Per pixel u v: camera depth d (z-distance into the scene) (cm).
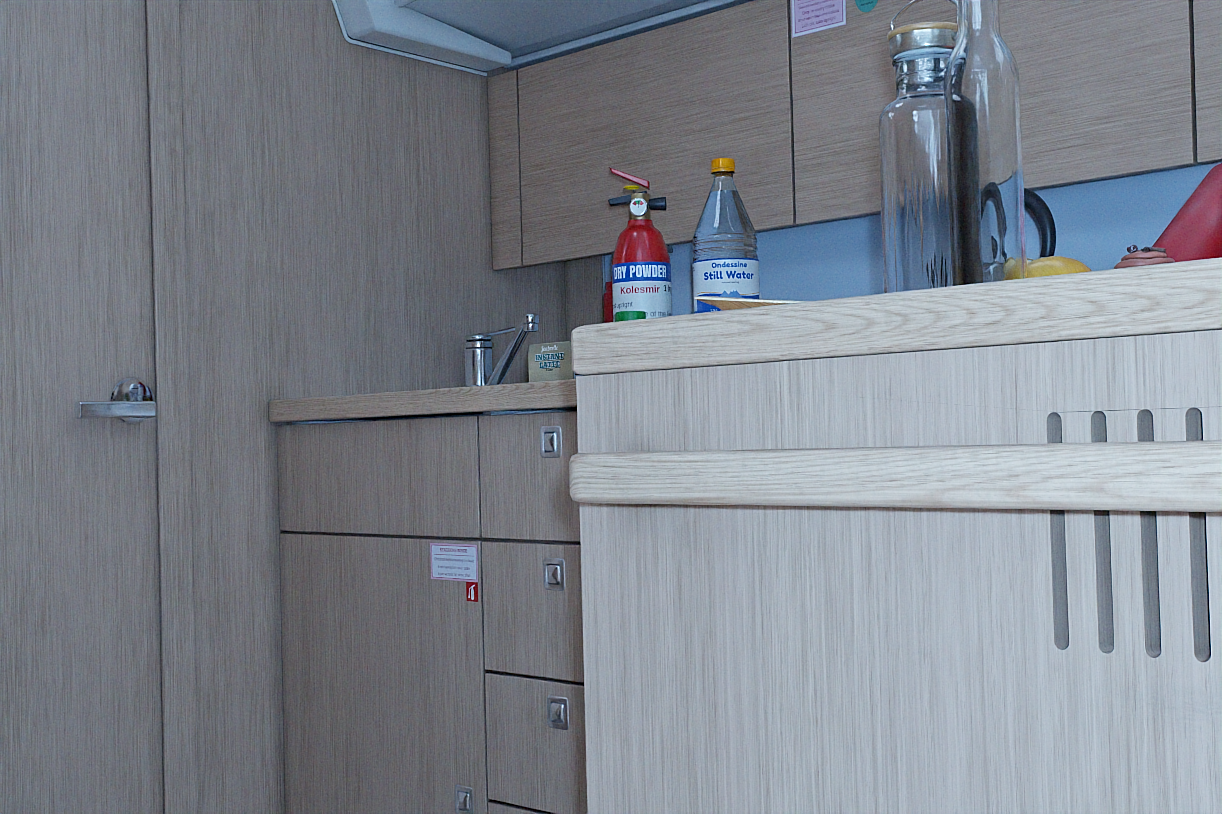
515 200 278.0
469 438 216.8
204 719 241.8
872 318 90.3
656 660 103.3
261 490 249.7
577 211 266.5
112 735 231.9
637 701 104.6
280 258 253.4
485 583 214.5
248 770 246.6
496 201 281.7
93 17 233.6
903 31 122.0
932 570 87.8
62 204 229.3
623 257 215.6
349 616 237.6
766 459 88.2
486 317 281.7
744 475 89.3
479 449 215.3
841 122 226.5
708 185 245.0
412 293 270.8
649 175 254.2
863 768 91.4
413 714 226.3
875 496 82.8
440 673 221.7
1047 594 82.7
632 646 104.9
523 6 259.2
